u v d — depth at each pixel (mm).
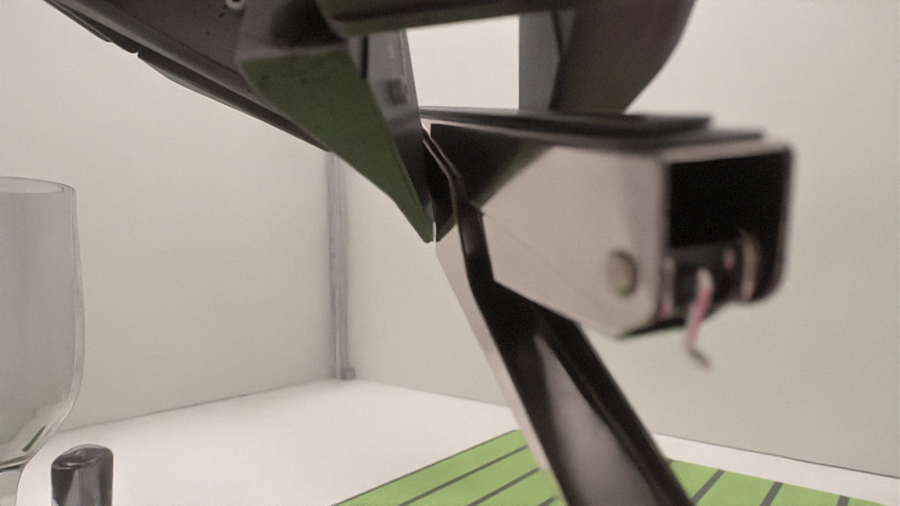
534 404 106
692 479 406
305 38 88
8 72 594
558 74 93
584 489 90
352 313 888
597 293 68
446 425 586
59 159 625
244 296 786
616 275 60
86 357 633
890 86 409
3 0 595
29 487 441
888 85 410
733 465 440
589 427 101
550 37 95
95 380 639
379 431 571
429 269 761
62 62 633
